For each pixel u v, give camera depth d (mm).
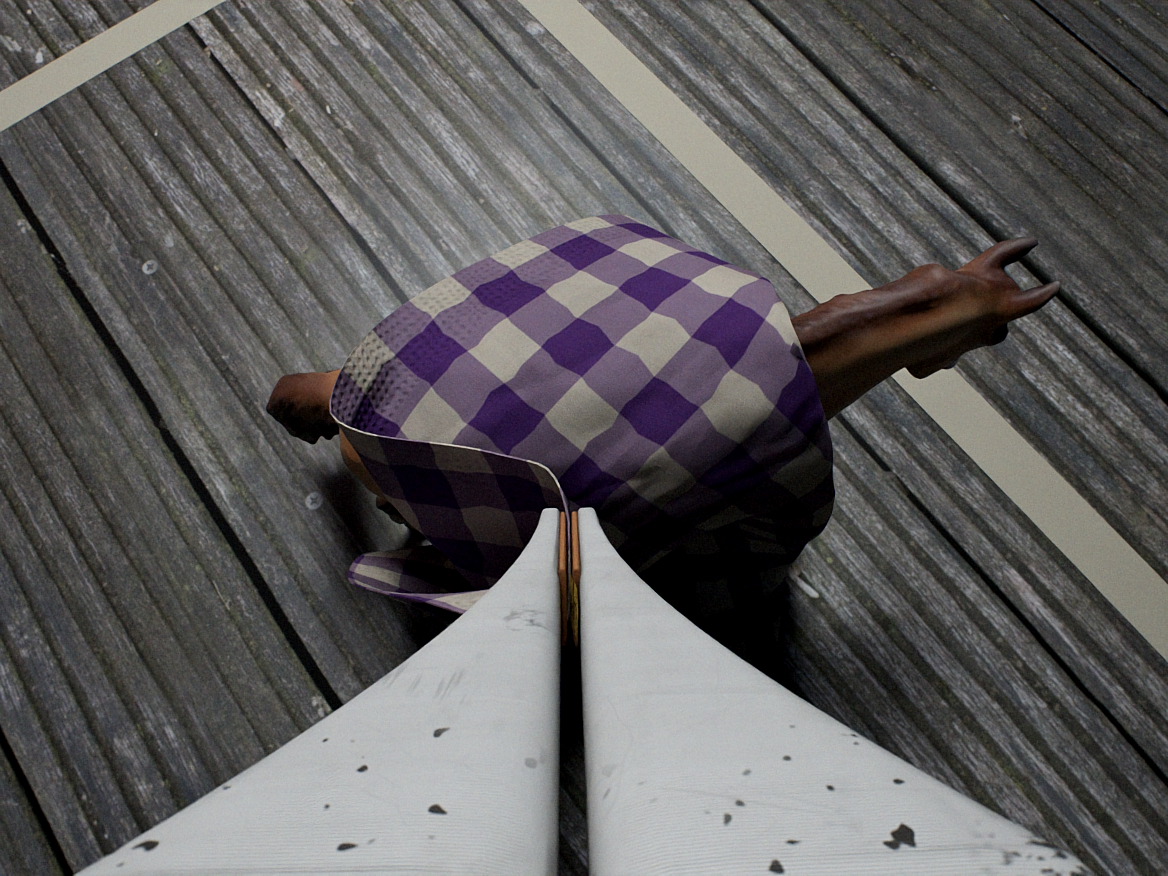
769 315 175
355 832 58
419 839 57
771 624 291
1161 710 282
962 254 338
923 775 66
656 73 369
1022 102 362
